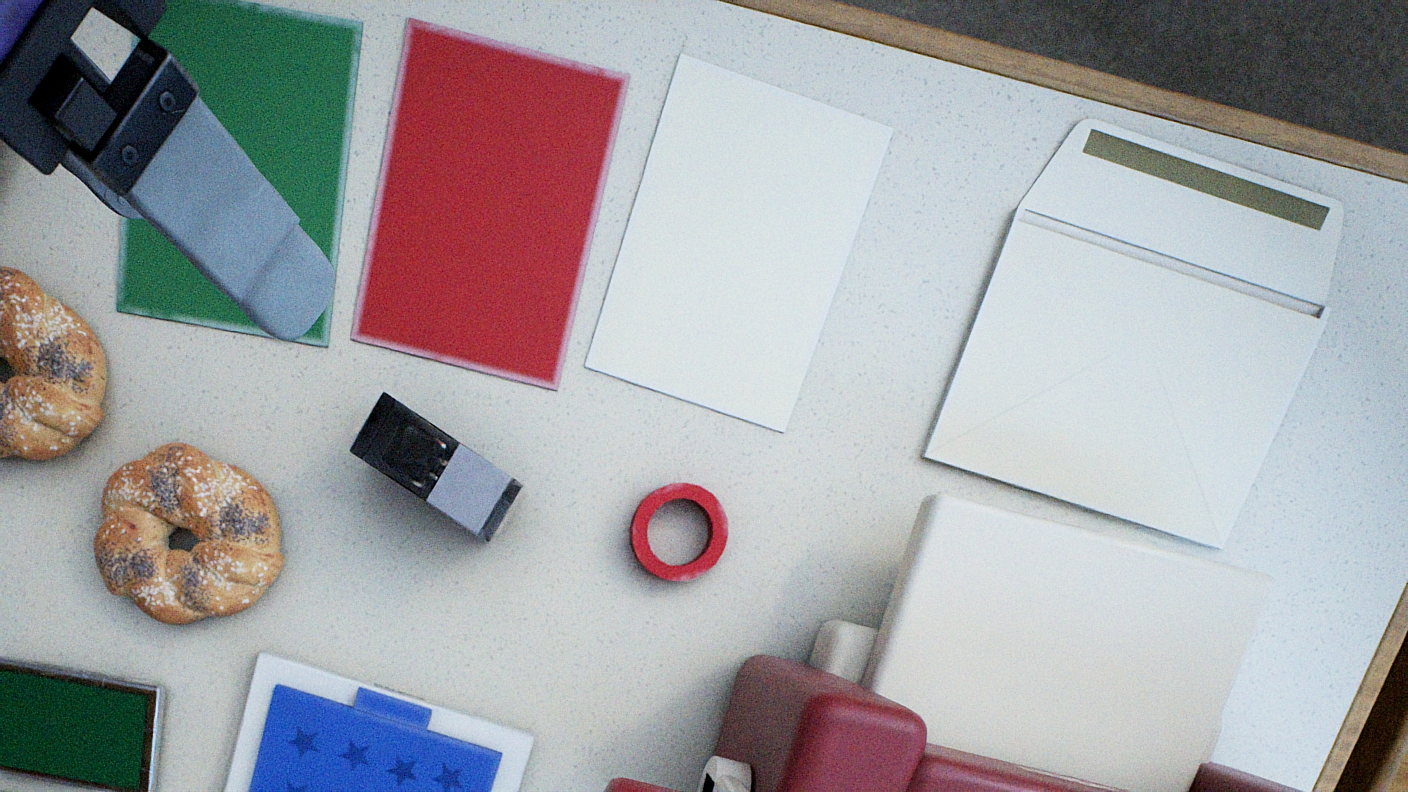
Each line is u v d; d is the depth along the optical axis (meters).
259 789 0.528
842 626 0.480
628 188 0.469
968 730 0.467
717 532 0.492
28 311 0.463
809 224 0.470
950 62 0.453
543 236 0.473
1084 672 0.459
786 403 0.490
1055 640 0.456
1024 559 0.447
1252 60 1.100
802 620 0.517
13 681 0.520
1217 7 1.088
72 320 0.475
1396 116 1.110
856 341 0.483
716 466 0.499
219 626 0.525
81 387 0.478
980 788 0.385
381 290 0.481
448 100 0.460
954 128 0.460
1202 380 0.479
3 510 0.512
